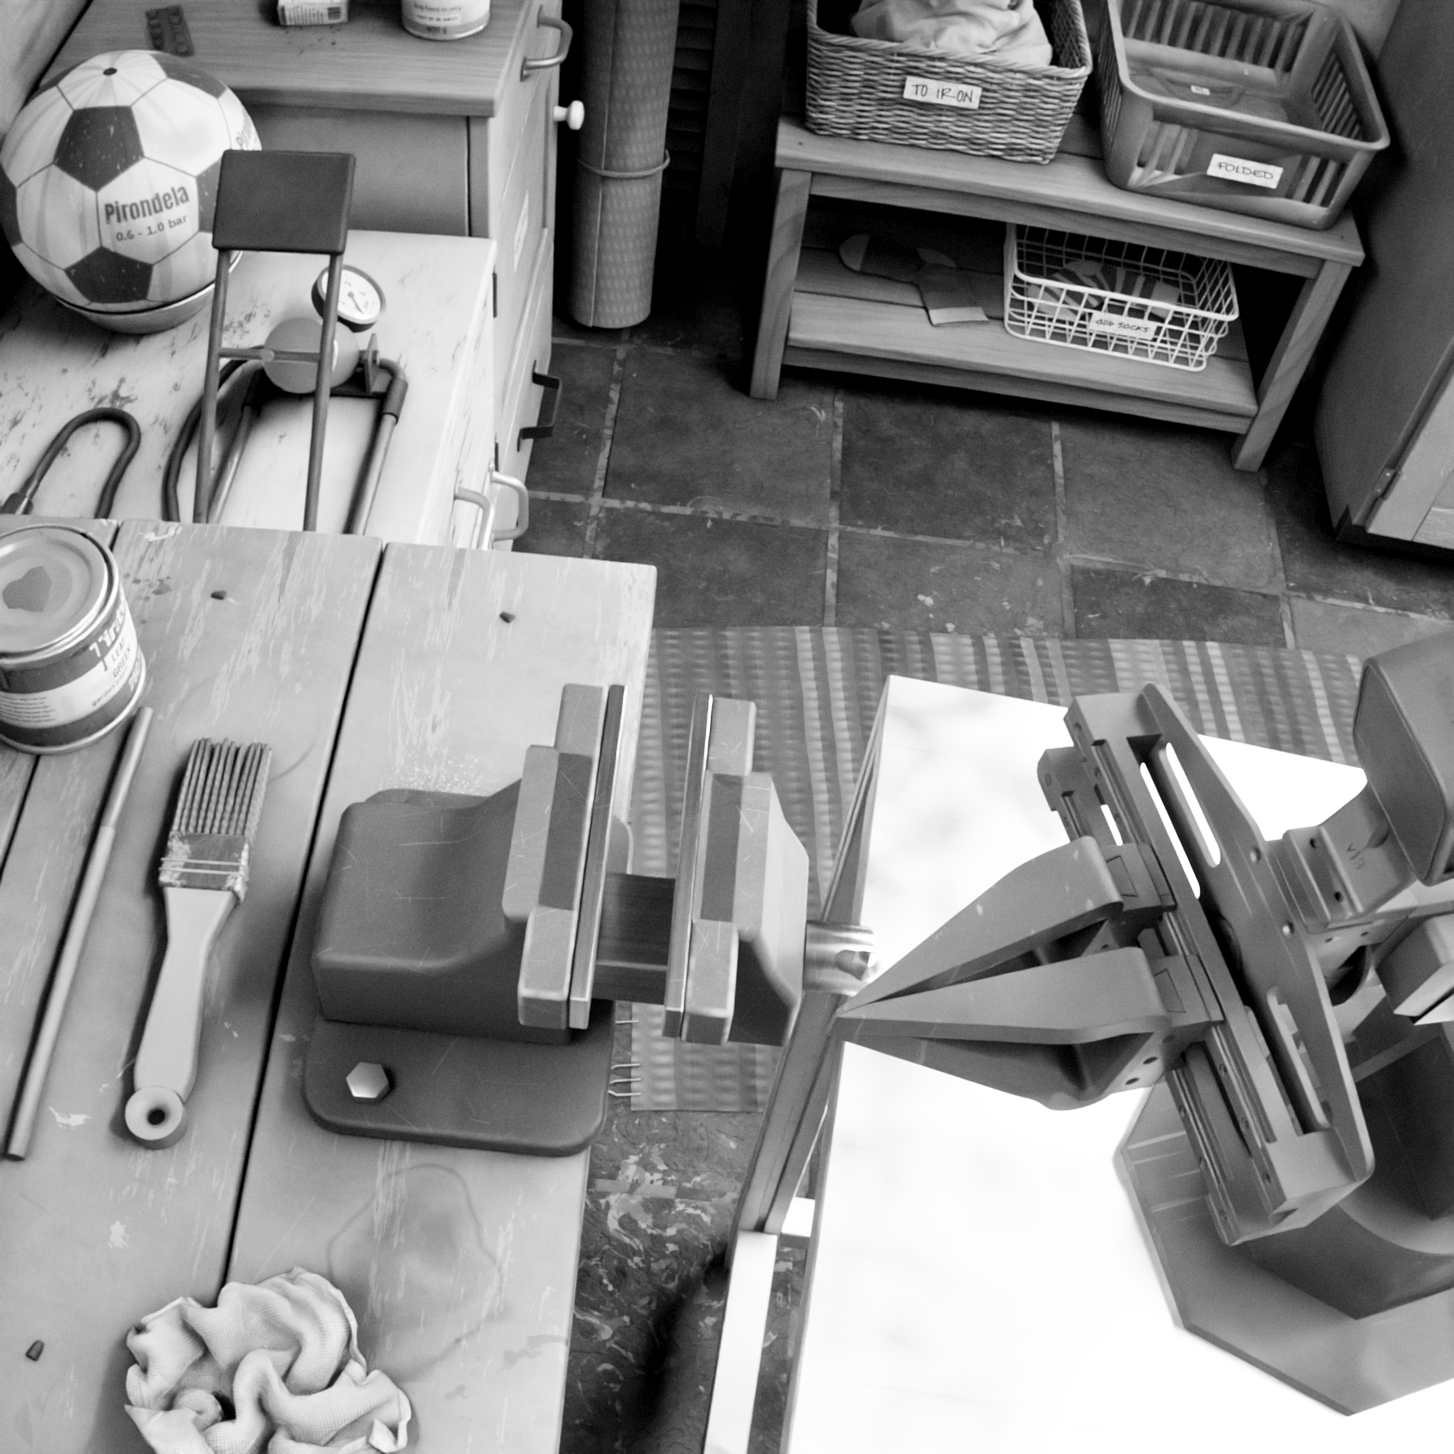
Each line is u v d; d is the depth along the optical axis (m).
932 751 0.835
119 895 0.751
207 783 0.769
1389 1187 0.655
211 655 0.819
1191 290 2.199
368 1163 0.704
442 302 1.326
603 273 2.115
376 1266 0.683
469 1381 0.664
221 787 0.769
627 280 2.127
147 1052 0.704
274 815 0.779
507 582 0.857
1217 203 1.842
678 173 2.179
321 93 1.251
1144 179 1.825
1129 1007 0.400
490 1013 0.696
